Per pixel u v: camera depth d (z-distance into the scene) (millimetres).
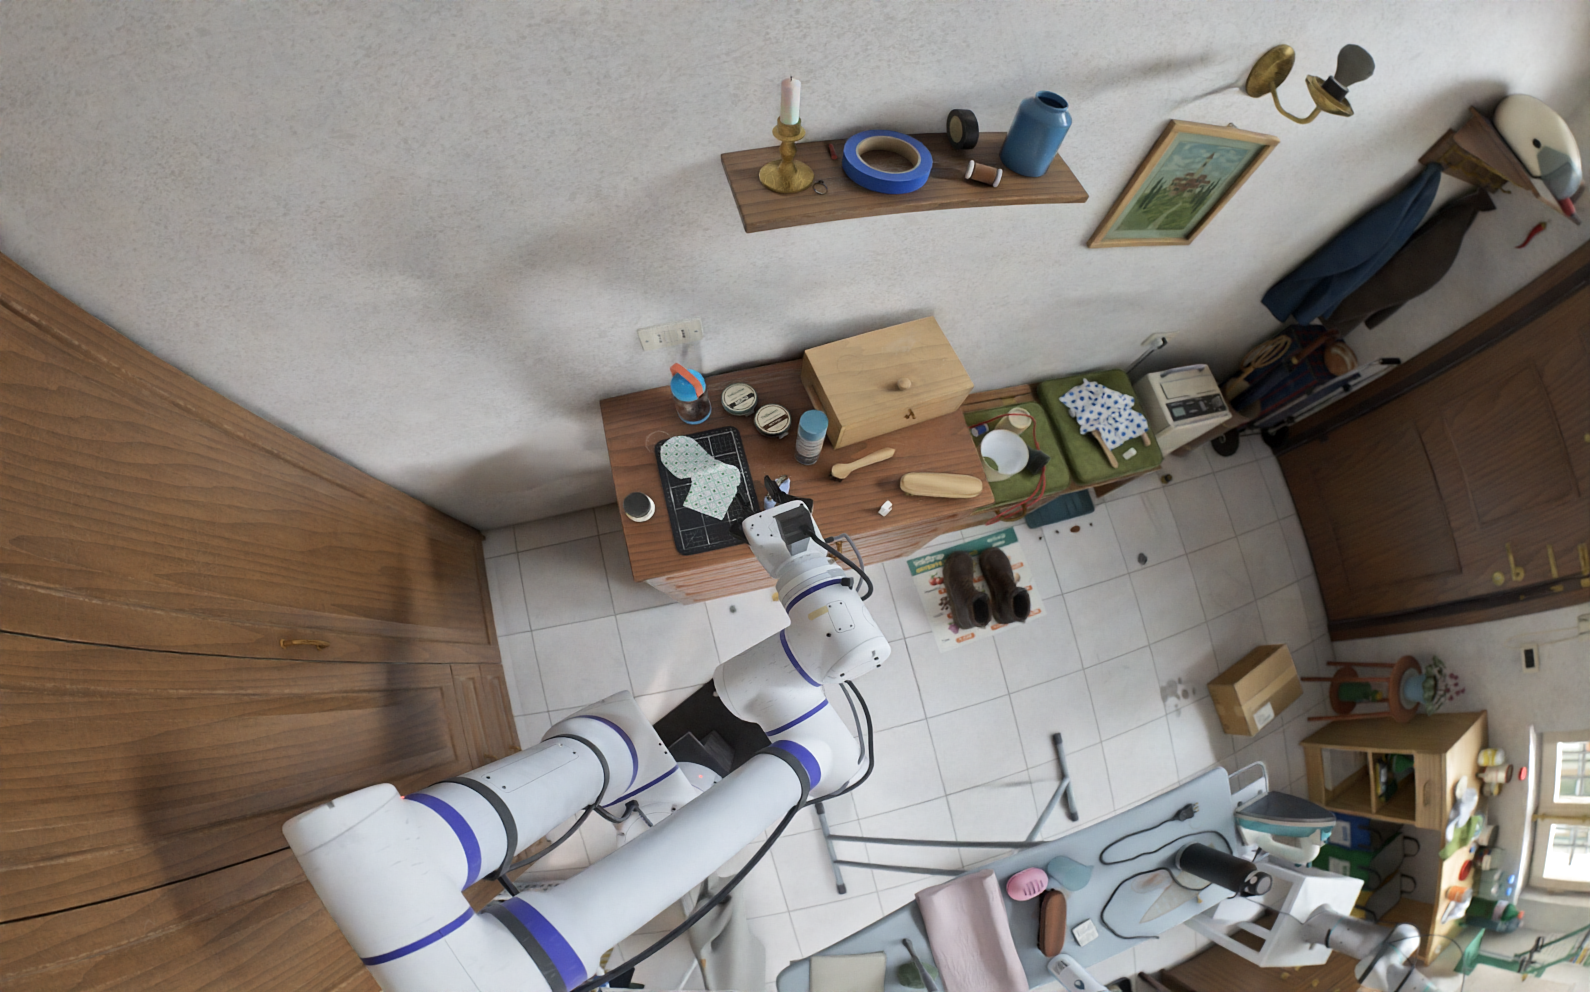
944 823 1825
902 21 526
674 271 949
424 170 596
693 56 542
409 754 1186
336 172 543
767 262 979
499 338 1005
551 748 753
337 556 1141
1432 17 305
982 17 522
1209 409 1696
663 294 1006
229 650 742
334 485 1194
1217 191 891
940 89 642
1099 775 1852
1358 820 1443
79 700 419
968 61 594
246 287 653
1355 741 1548
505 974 370
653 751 960
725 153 707
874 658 773
